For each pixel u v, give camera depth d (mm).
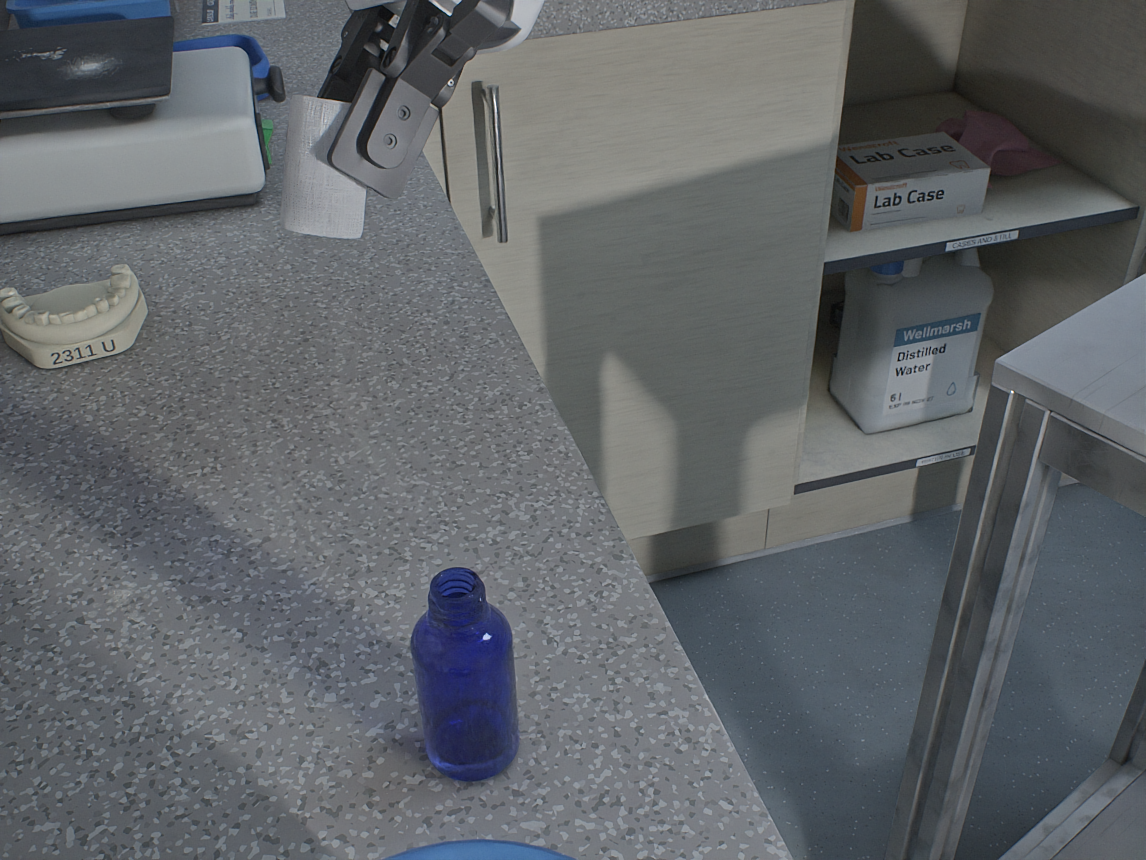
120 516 522
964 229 1554
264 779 407
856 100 1908
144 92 708
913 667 1628
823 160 1368
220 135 733
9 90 708
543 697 434
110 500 531
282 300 671
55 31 796
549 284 1352
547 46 1193
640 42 1220
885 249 1515
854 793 1466
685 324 1442
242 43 966
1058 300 1794
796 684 1608
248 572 491
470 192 1258
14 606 478
